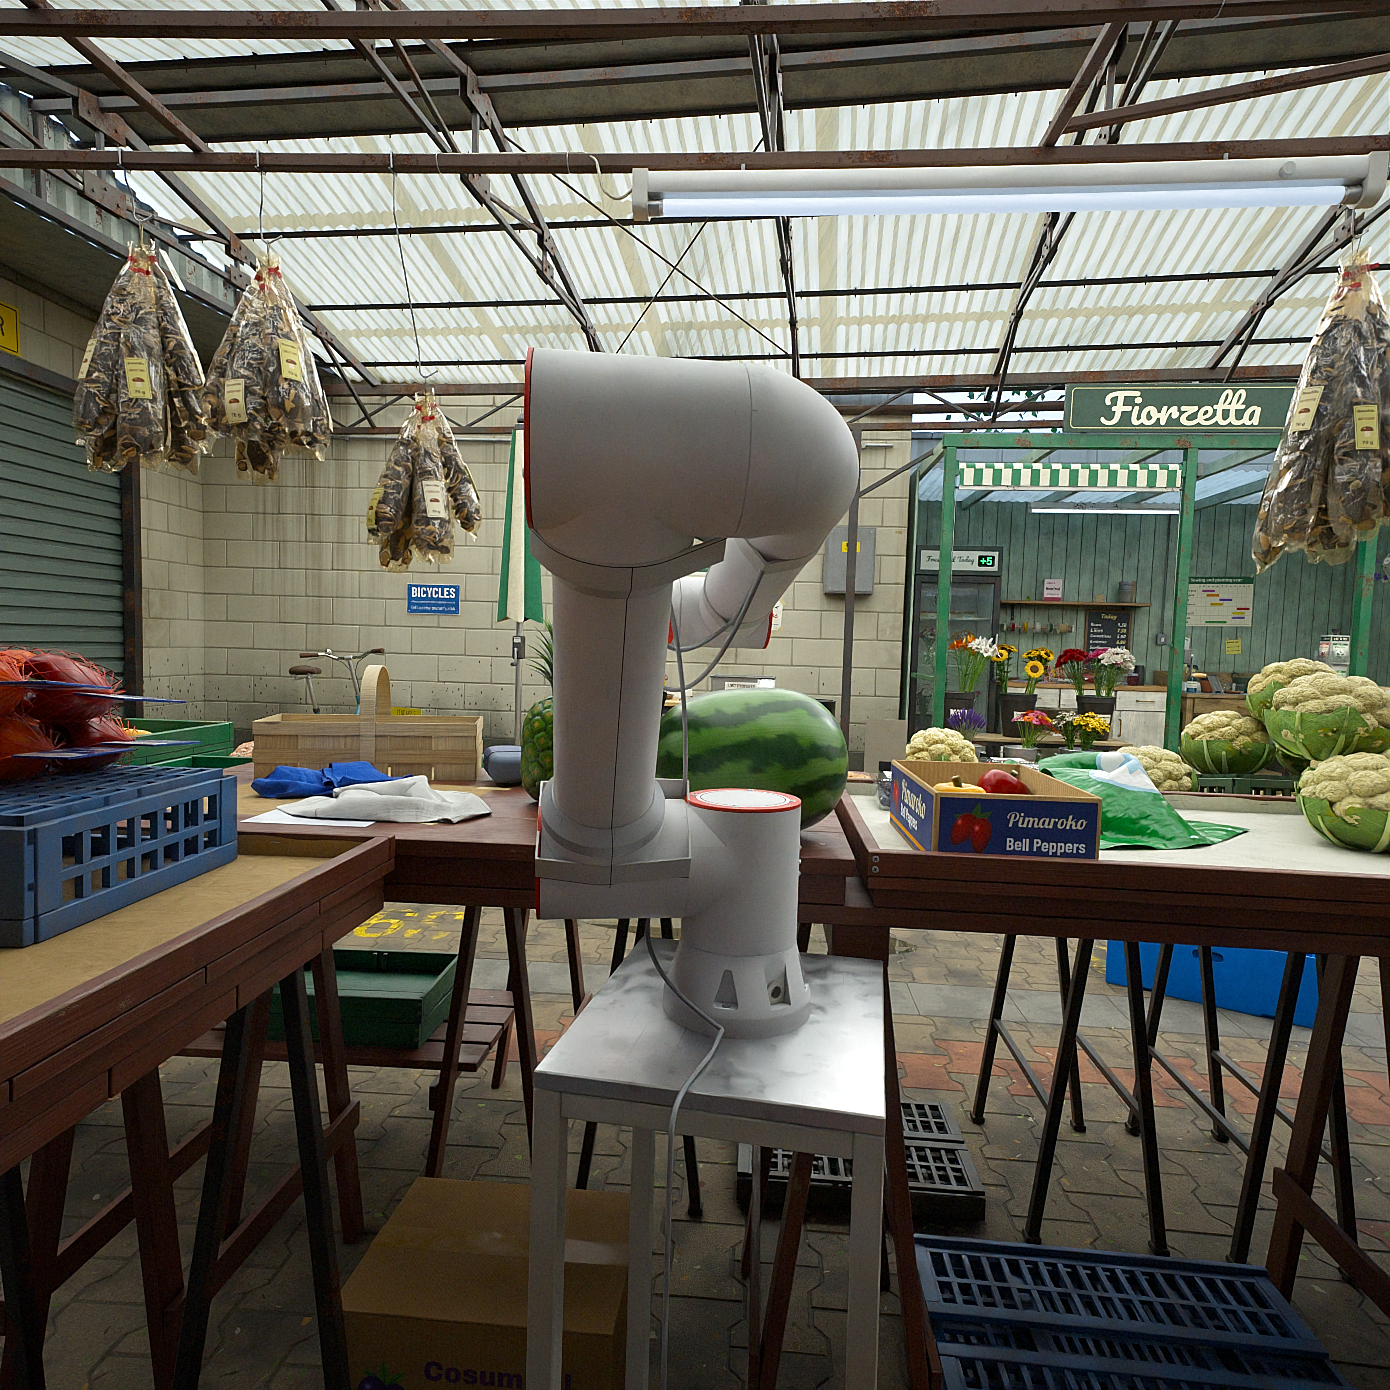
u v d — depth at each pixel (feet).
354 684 19.880
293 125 13.381
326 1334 3.464
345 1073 5.594
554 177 14.110
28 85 12.877
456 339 18.943
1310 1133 5.062
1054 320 17.010
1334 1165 5.531
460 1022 5.890
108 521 18.870
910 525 20.937
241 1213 5.817
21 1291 3.553
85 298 17.210
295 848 3.513
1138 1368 4.351
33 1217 3.928
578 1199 4.860
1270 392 16.748
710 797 2.883
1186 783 5.404
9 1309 3.552
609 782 2.420
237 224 15.771
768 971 2.743
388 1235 4.544
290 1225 5.699
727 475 1.832
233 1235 4.371
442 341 19.120
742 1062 2.538
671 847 2.688
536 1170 2.475
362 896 3.337
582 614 2.087
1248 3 4.043
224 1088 3.435
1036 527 25.014
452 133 13.219
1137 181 5.131
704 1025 2.709
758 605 2.758
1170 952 6.964
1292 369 17.538
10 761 2.888
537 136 13.318
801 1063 2.544
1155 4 4.067
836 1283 5.307
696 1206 5.869
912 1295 3.662
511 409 20.848
